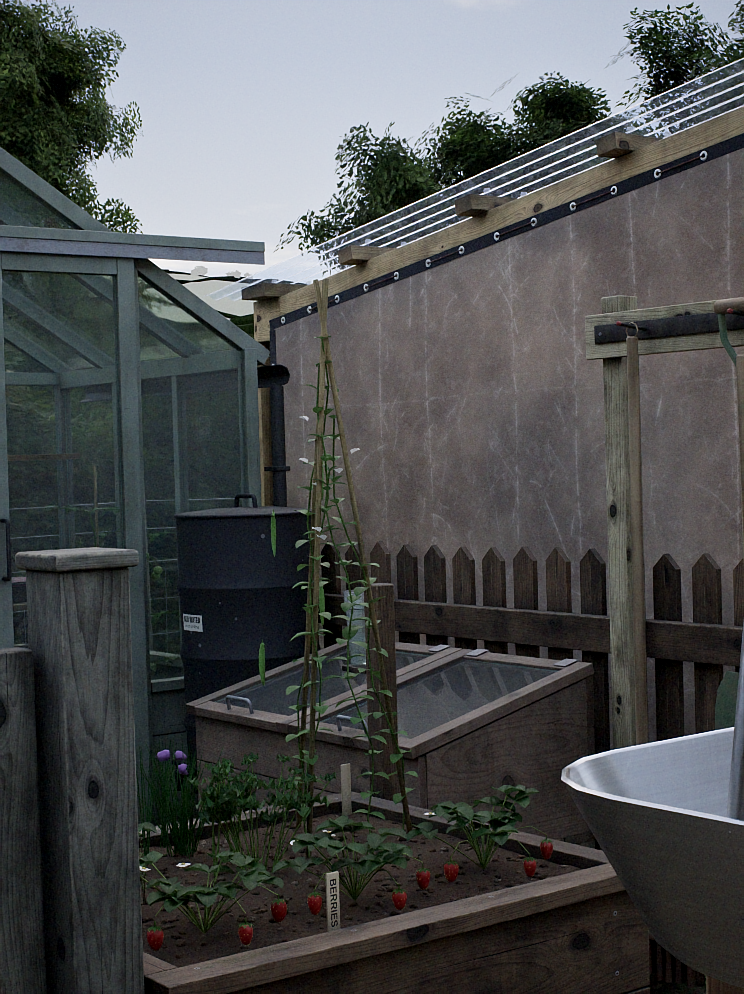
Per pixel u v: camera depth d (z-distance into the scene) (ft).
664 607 12.275
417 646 13.896
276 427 16.522
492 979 8.063
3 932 6.754
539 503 15.465
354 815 10.453
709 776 2.130
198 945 7.718
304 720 9.964
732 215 13.474
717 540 13.741
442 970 7.869
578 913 8.421
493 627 13.635
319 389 9.621
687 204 13.856
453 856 9.224
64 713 6.737
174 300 16.119
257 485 16.633
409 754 11.277
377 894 8.470
